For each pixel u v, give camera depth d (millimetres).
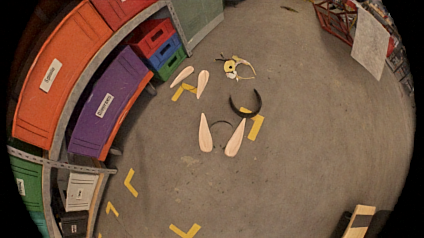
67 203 239
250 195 448
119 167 604
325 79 566
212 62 759
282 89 602
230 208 440
